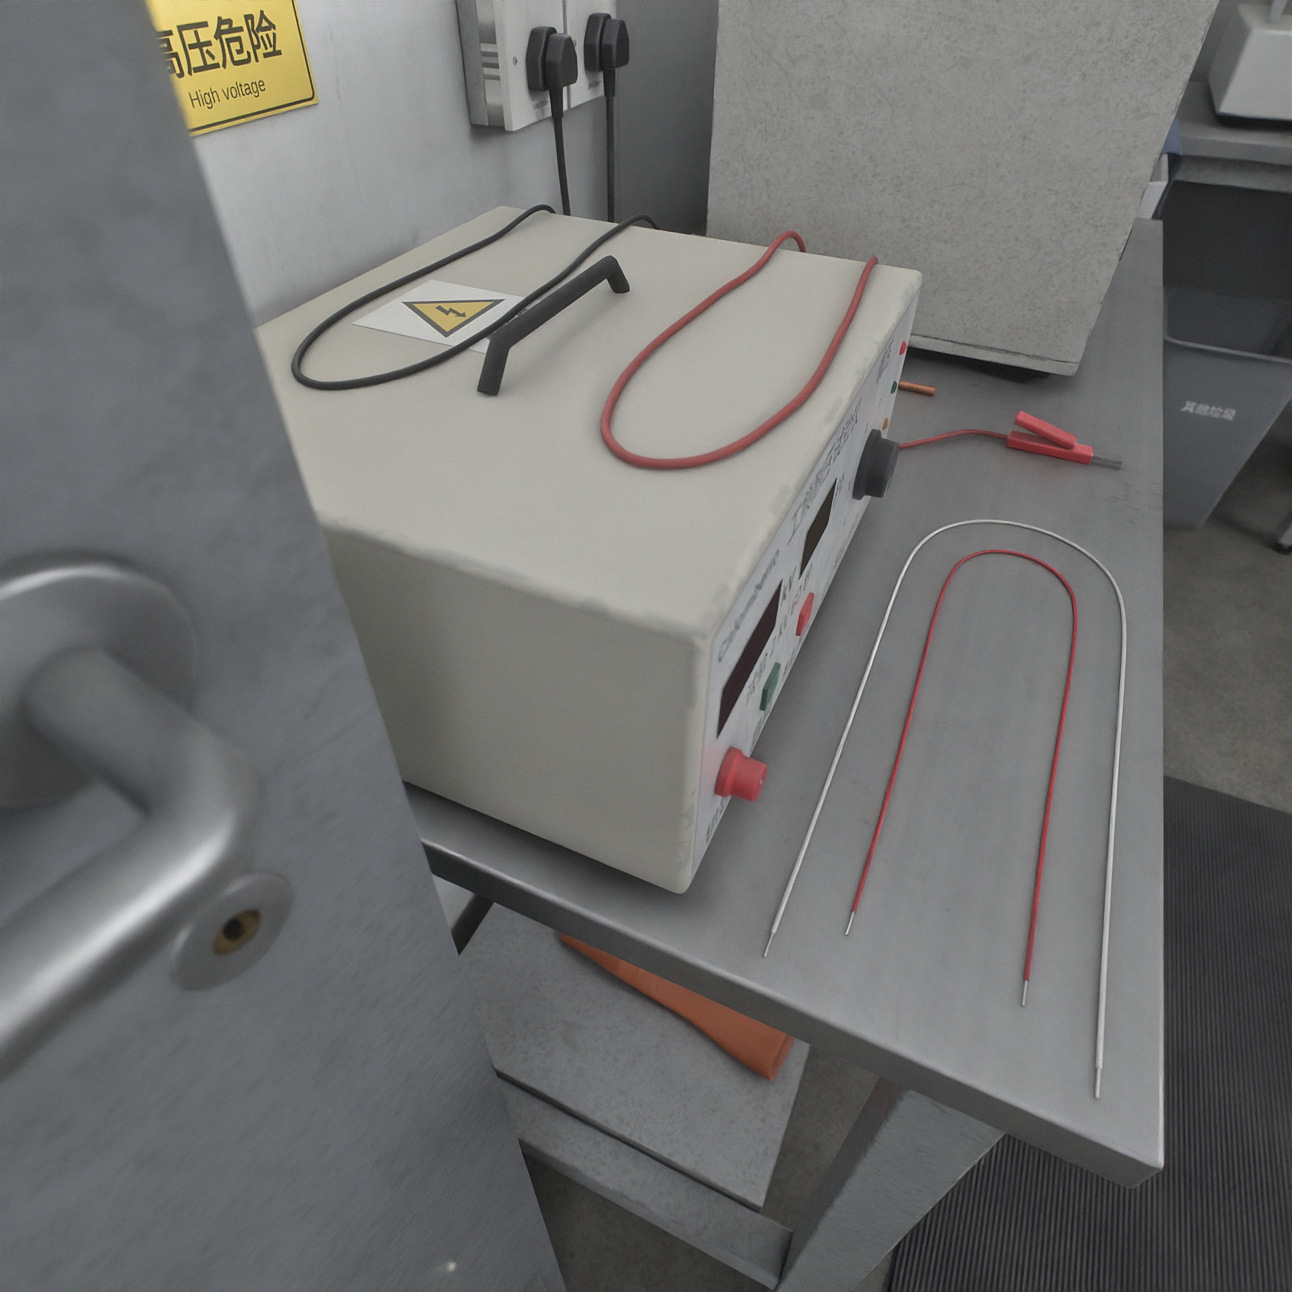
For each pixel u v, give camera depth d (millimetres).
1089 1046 331
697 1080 889
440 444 339
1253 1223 954
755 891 380
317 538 197
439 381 381
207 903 126
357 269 575
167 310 148
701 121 1022
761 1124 858
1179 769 1444
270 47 464
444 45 588
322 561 201
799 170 724
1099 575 554
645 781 319
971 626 515
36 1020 108
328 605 208
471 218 671
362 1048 311
